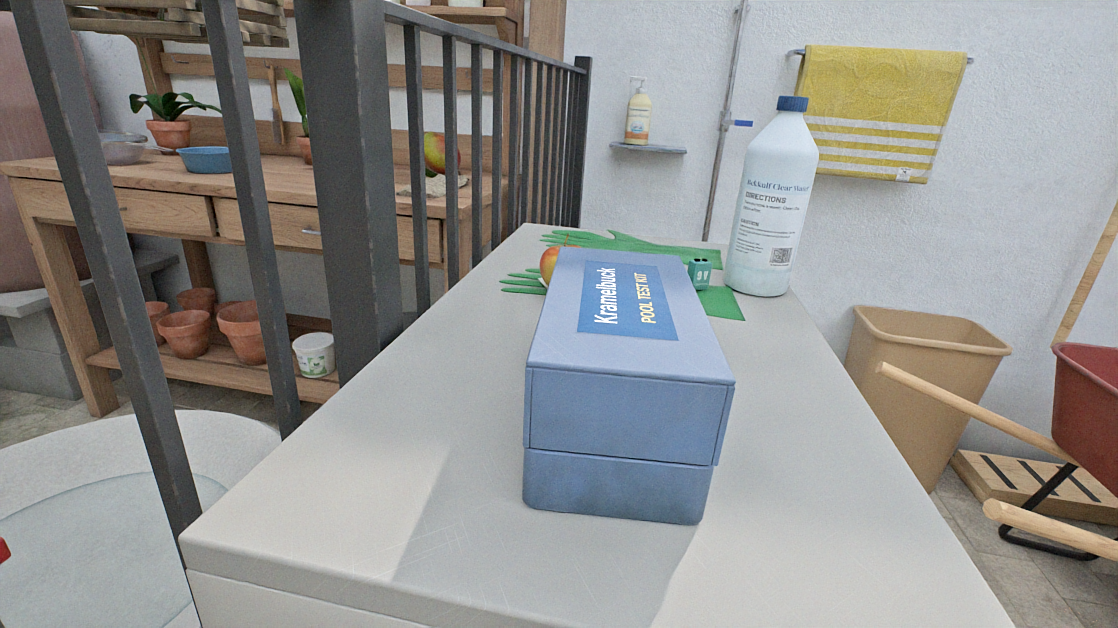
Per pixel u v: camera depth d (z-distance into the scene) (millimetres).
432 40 1672
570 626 244
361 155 419
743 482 341
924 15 1401
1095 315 1599
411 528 290
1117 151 1431
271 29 581
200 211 1387
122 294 255
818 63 1406
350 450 348
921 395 1535
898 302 1699
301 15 386
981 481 1663
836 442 388
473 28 1635
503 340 513
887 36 1435
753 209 635
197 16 489
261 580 275
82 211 238
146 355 272
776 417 414
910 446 1610
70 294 1651
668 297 365
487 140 1730
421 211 583
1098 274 1555
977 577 281
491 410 401
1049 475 1691
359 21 388
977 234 1578
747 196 639
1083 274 1507
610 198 1755
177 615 553
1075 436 1255
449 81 620
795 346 539
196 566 282
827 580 274
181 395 1958
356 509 301
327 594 269
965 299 1655
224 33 294
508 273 697
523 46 1627
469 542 284
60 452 727
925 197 1568
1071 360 1250
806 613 255
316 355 1654
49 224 1568
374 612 269
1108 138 1424
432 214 1254
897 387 1540
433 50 1683
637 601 256
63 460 723
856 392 458
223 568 278
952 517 1598
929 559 291
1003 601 1326
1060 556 1475
